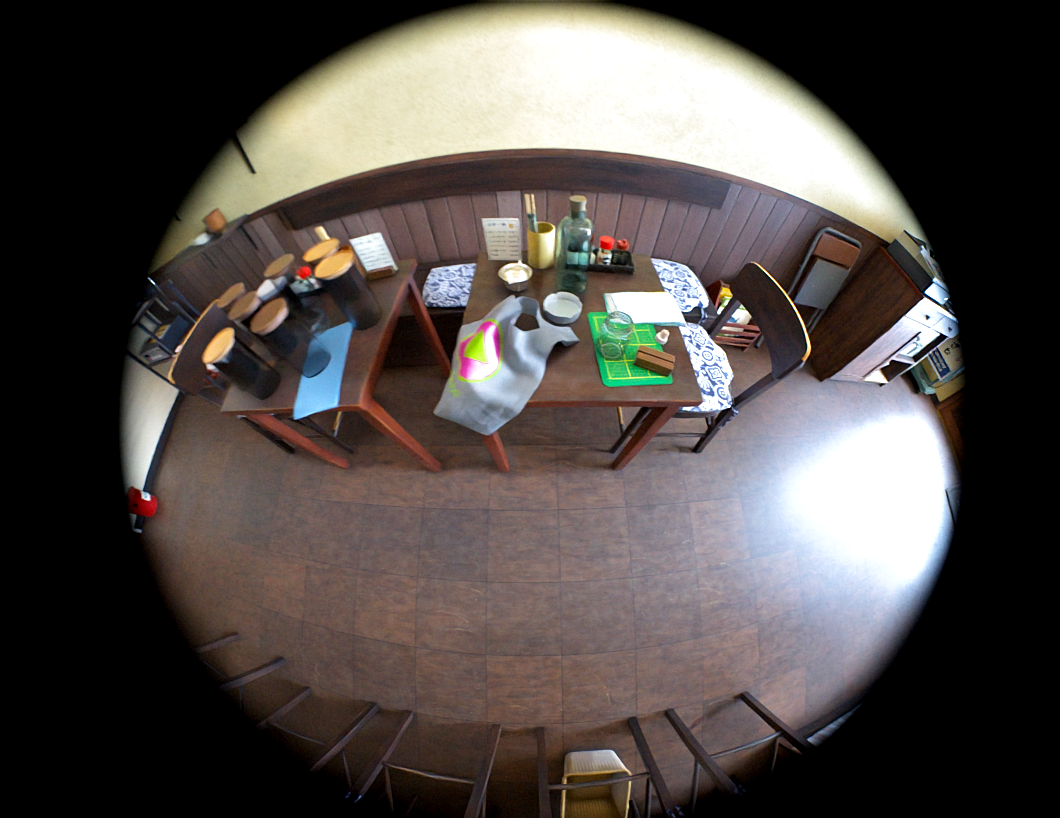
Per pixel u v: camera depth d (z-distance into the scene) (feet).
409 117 2.161
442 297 3.591
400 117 2.138
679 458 4.197
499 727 2.515
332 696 2.530
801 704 2.335
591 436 4.359
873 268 3.132
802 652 2.737
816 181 2.406
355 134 2.185
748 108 1.866
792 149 2.138
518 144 2.627
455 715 2.609
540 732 2.467
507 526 3.768
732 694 2.613
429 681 2.805
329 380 2.073
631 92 2.002
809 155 2.118
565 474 4.097
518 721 2.608
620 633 3.136
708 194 2.996
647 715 2.601
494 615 3.247
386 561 3.496
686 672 2.839
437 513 3.825
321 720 2.314
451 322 3.884
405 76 1.715
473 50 1.580
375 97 1.848
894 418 4.552
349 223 3.296
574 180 3.021
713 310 3.719
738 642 2.956
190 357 2.125
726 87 1.719
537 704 2.723
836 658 2.569
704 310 3.641
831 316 4.413
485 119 2.318
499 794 2.058
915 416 4.592
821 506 3.754
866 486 3.850
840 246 3.119
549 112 2.276
